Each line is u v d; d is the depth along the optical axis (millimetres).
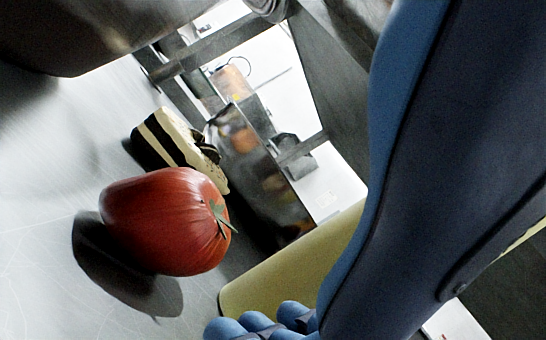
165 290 152
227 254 299
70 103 191
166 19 175
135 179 130
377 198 51
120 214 121
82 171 152
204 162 272
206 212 139
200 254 144
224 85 3444
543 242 409
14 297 81
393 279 56
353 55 525
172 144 253
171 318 141
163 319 135
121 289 122
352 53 526
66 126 167
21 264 89
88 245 121
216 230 146
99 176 164
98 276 115
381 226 52
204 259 148
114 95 295
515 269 488
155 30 179
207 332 114
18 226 96
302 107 4208
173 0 164
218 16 4827
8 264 85
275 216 548
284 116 4188
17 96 142
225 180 321
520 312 563
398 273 55
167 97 685
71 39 152
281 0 189
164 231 128
